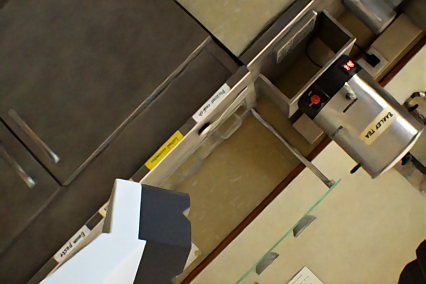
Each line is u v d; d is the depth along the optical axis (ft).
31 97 5.824
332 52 7.531
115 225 0.346
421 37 7.433
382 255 13.985
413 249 13.923
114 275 0.320
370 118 6.240
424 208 13.997
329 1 6.319
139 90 5.717
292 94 7.527
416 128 6.276
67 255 5.604
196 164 7.351
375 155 6.277
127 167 5.814
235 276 14.291
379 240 14.030
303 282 14.071
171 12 5.766
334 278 14.045
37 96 5.818
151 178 5.864
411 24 7.385
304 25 5.882
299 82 7.534
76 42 5.835
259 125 7.529
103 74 5.771
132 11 5.808
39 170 5.737
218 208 7.473
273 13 5.776
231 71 5.808
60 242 5.805
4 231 5.710
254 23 5.784
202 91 5.817
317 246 14.167
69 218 5.821
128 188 0.376
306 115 7.403
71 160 5.714
